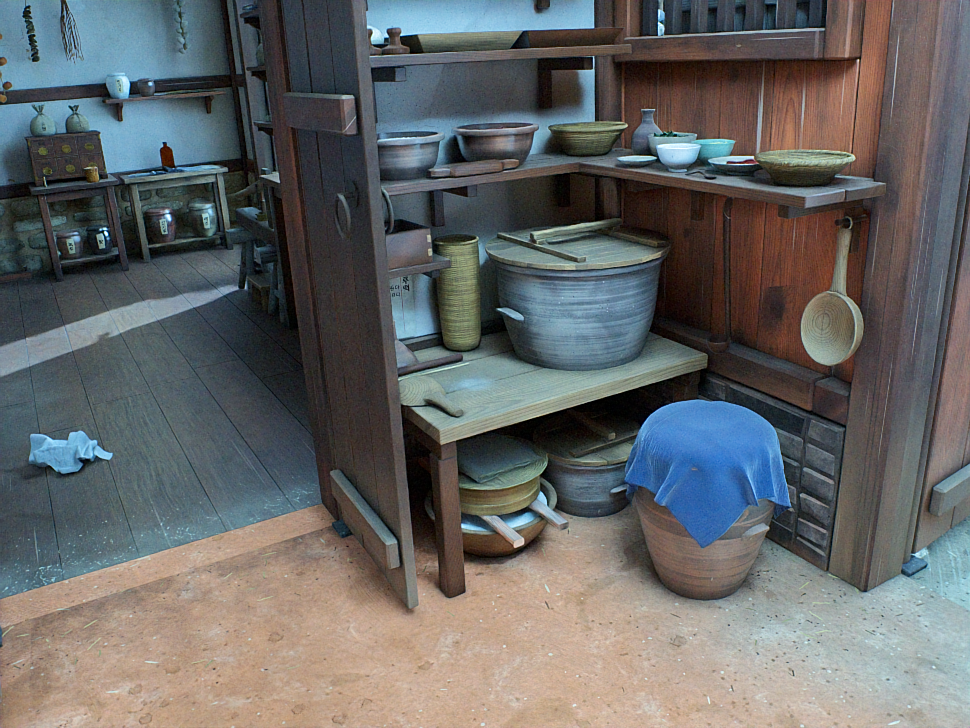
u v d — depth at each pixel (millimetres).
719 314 2417
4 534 2546
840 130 1932
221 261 5990
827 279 2059
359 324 1950
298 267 2303
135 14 5826
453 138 2372
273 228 4395
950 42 1640
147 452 3058
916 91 1684
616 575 2218
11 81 5562
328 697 1837
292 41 1958
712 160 1991
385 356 1836
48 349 4264
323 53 1783
